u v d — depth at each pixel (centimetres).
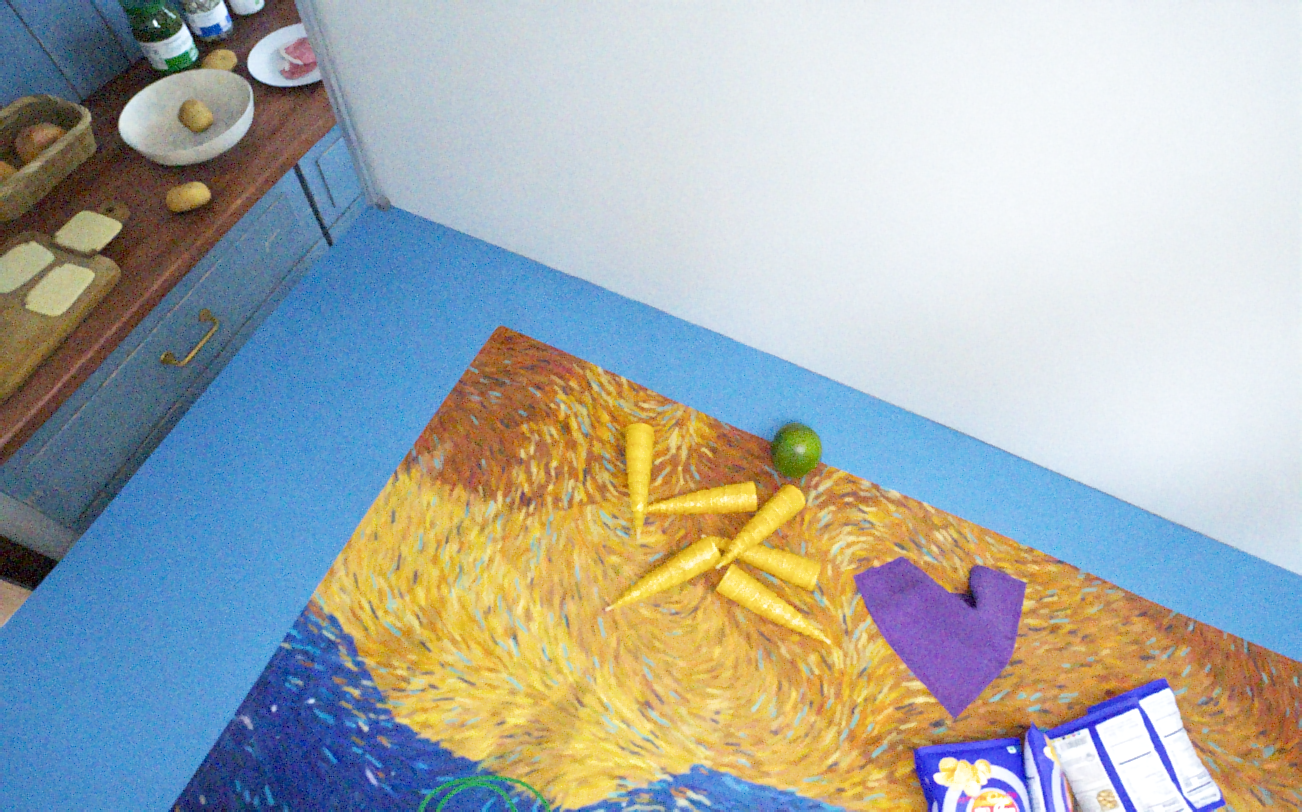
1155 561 101.5
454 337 113.1
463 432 104.9
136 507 95.5
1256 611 98.4
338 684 86.3
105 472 104.6
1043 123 67.1
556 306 117.2
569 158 98.9
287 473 99.8
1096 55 59.9
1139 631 96.0
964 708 89.6
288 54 126.4
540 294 118.2
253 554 93.7
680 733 86.6
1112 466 101.4
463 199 116.2
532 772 83.1
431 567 94.8
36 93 112.2
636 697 88.4
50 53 111.8
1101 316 81.9
